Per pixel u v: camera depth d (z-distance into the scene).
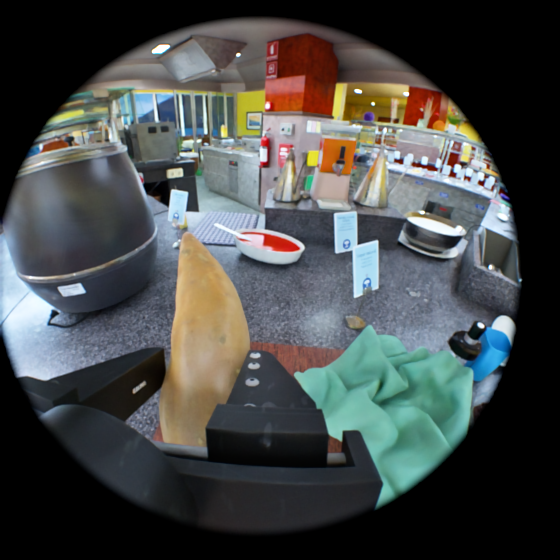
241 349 0.144
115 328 0.484
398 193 2.782
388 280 0.669
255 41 2.441
